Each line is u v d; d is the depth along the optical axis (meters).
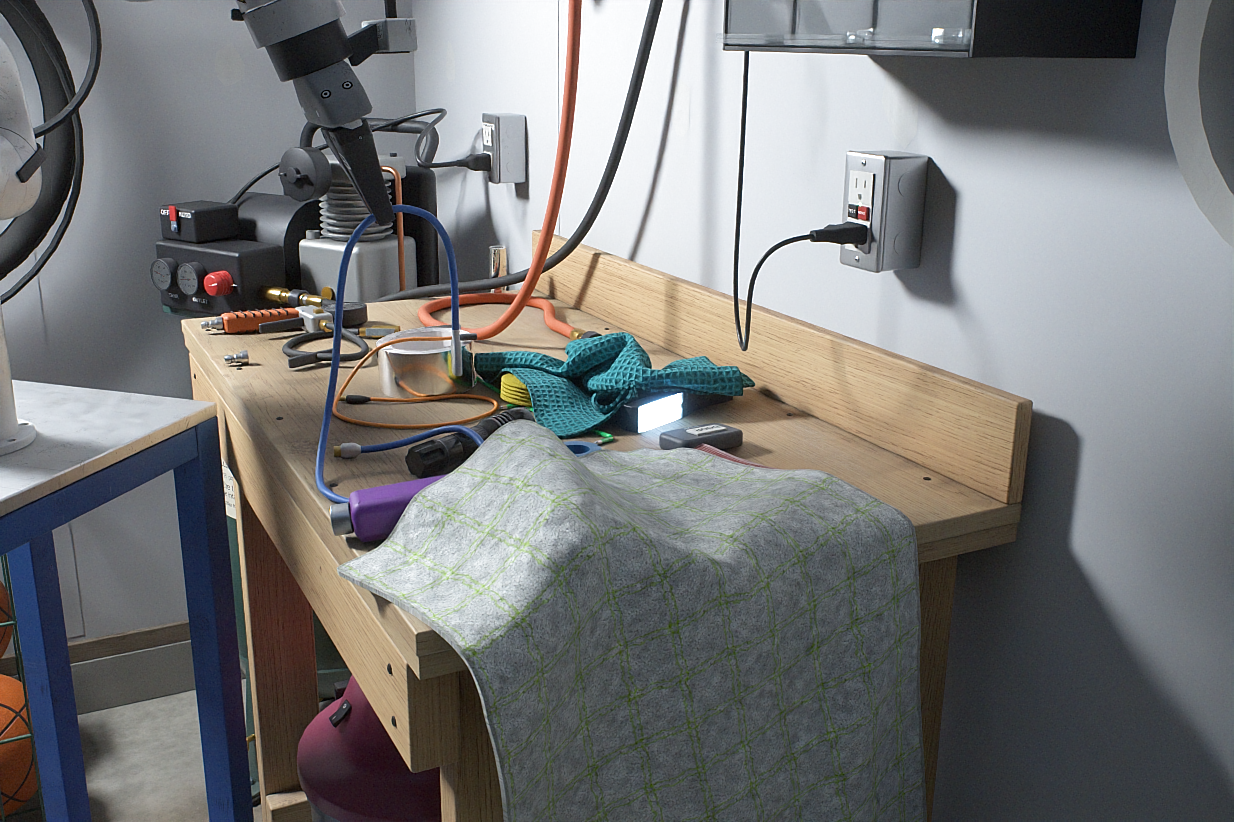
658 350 1.503
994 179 1.032
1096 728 1.007
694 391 1.236
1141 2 0.880
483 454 0.936
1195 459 0.889
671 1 1.464
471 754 0.893
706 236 1.460
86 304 2.181
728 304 1.363
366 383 1.346
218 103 2.194
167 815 2.058
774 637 0.912
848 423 1.193
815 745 0.969
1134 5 0.877
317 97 0.938
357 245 1.921
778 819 0.969
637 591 0.851
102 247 2.168
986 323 1.062
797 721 0.959
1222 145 0.627
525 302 1.479
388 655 0.865
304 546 1.086
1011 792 1.107
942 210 1.093
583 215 1.755
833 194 1.231
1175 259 0.883
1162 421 0.911
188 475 1.398
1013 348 1.037
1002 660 1.096
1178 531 0.910
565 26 1.730
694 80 1.440
